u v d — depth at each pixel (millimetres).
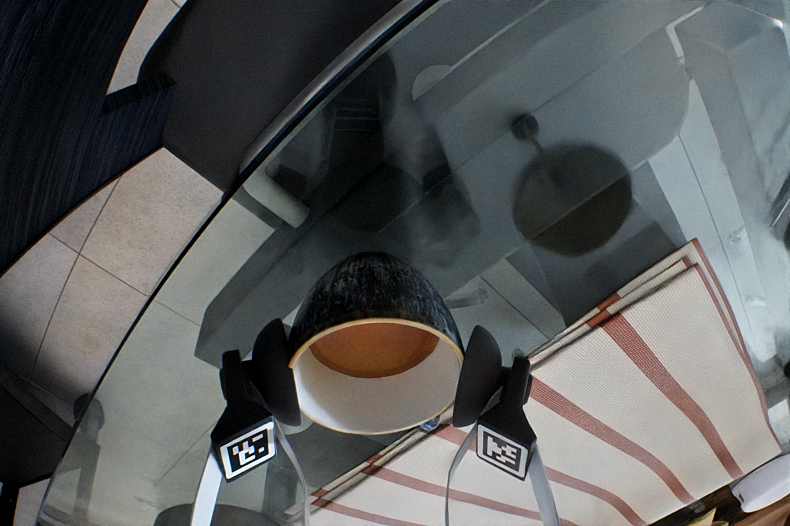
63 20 112
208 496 110
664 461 427
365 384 191
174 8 528
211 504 111
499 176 486
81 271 778
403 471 302
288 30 314
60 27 114
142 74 287
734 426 413
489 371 166
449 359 183
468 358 161
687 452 428
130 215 752
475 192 492
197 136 346
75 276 778
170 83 295
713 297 259
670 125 494
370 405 187
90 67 166
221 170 379
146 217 772
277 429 134
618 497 460
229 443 116
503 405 153
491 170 478
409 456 291
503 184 495
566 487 401
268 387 141
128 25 175
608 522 488
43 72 123
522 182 500
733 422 404
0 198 136
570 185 520
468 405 163
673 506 484
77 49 141
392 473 301
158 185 739
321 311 140
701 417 374
